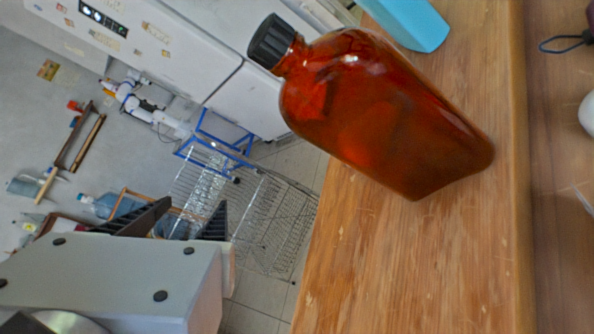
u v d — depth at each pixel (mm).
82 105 3025
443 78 345
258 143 3057
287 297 1729
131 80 2387
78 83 3127
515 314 208
